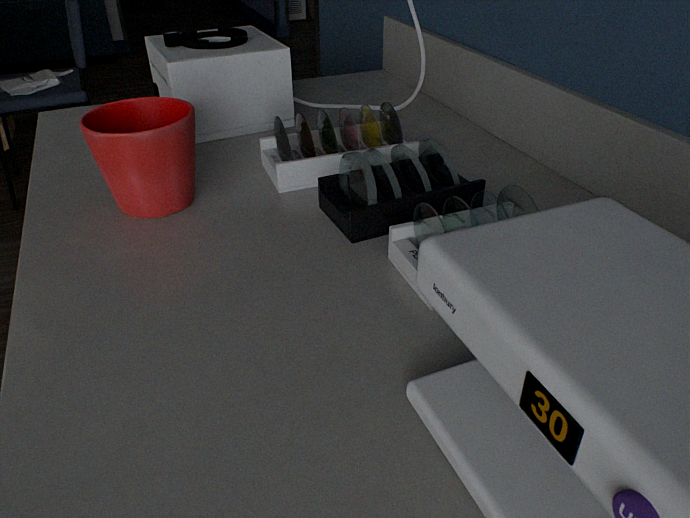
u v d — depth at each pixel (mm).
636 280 261
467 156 694
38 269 499
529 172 655
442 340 418
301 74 4228
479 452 310
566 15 610
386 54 988
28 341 421
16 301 461
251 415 361
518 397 237
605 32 568
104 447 341
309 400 371
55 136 760
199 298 462
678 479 175
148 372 393
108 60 4500
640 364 216
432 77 862
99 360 403
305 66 4409
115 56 4707
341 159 621
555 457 307
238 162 685
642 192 546
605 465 195
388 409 364
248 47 726
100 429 352
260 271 494
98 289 474
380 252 517
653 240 290
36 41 4192
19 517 304
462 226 511
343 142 692
